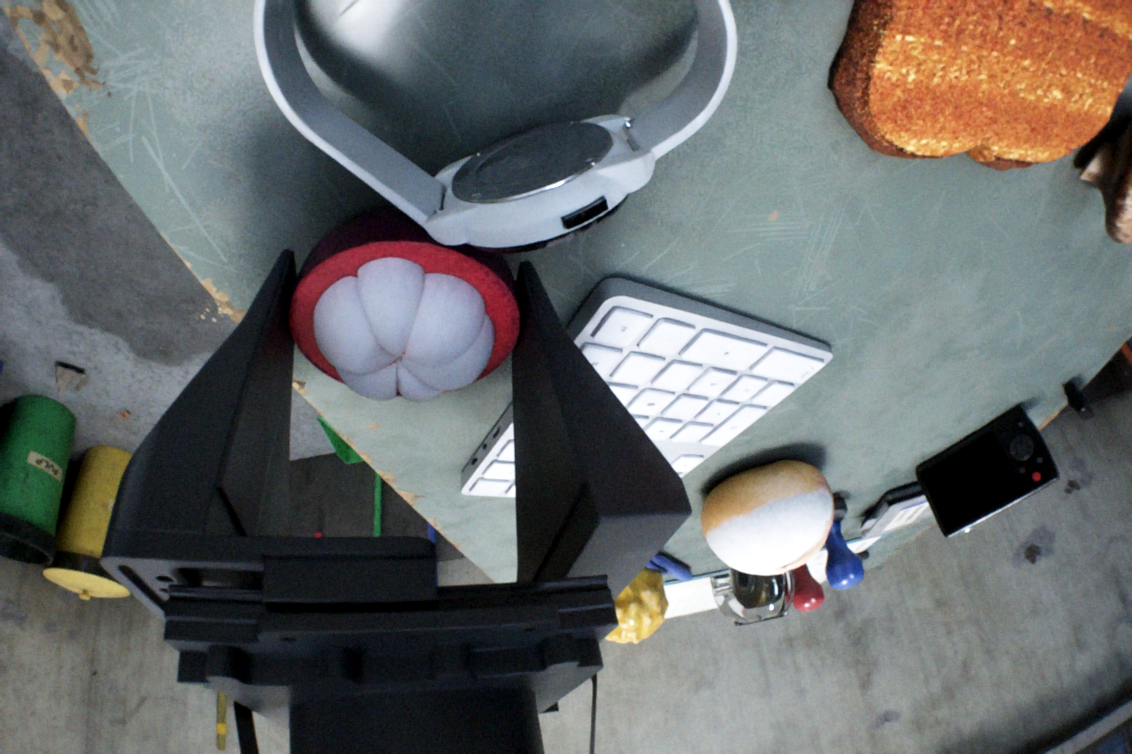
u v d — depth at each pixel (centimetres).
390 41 10.4
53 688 121.7
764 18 10.9
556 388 12.1
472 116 12.3
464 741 9.0
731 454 30.3
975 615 117.2
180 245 13.6
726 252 17.3
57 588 137.5
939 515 35.9
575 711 123.6
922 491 41.4
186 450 8.8
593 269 17.2
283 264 12.6
